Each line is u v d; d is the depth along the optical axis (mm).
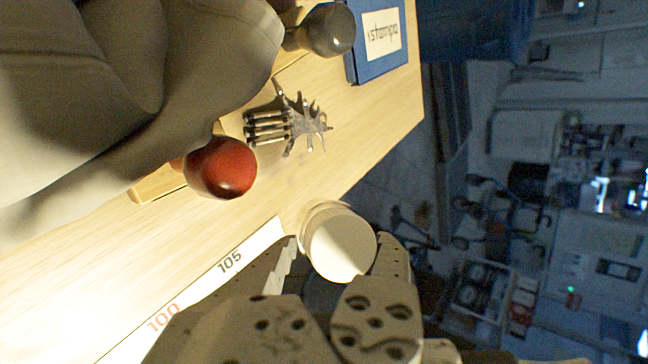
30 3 87
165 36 137
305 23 170
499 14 1470
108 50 117
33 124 93
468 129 3267
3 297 124
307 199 264
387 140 362
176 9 155
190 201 181
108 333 157
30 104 91
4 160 94
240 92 135
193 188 126
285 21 197
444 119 2656
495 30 1521
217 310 75
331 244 119
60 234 136
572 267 5115
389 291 76
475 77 3585
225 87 133
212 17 155
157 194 151
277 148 228
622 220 4354
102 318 154
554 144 3916
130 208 156
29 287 130
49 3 90
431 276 1460
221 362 56
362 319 65
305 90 242
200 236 190
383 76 333
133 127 113
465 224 4289
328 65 259
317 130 241
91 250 146
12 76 88
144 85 119
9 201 101
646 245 4273
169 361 66
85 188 113
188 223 182
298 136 222
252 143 204
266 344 59
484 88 3989
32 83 90
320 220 122
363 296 72
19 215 116
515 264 5811
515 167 6925
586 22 3491
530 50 6407
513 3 1426
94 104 98
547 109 4181
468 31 1611
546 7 3405
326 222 119
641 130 3813
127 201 155
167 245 174
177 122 111
